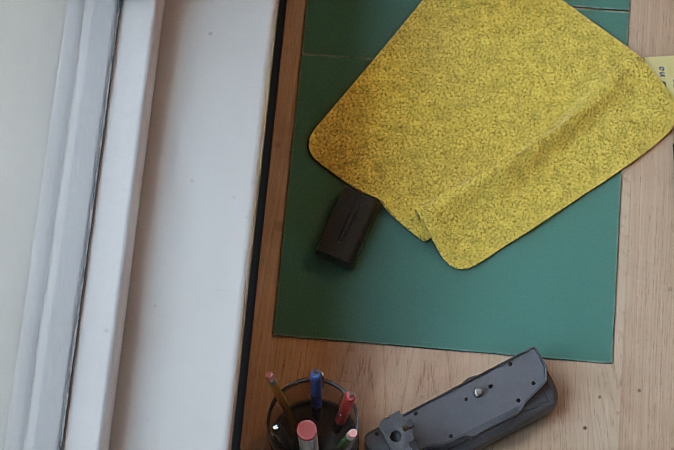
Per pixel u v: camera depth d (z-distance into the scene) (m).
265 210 1.835
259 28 1.629
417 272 1.812
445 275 1.811
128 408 1.535
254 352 1.794
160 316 1.557
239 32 1.629
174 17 1.633
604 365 1.787
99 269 1.517
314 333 1.796
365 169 1.838
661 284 1.809
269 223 1.831
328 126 1.852
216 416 1.532
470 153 1.842
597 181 1.832
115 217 1.529
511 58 1.870
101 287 1.513
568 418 1.772
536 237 1.821
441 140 1.846
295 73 1.875
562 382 1.782
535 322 1.797
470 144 1.845
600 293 1.804
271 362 1.791
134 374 1.543
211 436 1.528
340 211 1.809
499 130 1.848
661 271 1.812
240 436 1.896
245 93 1.612
